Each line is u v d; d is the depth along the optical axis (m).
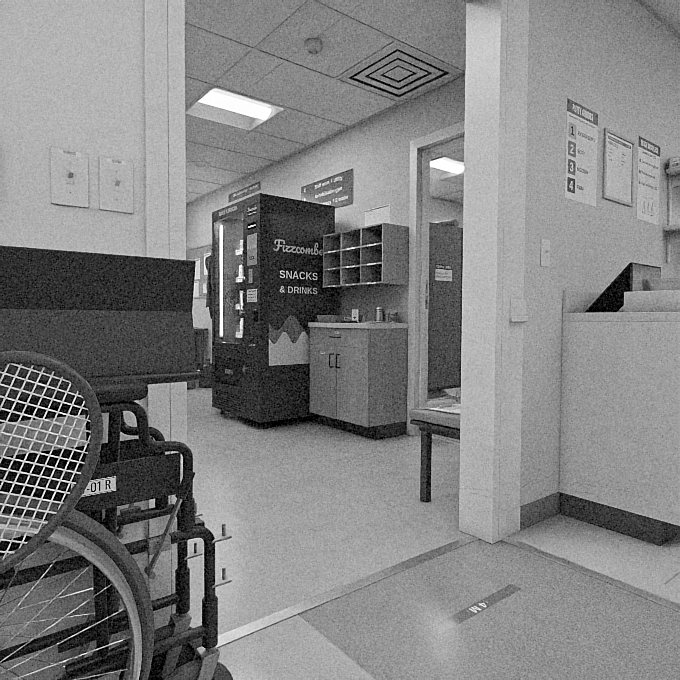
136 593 0.882
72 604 1.077
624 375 2.051
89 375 0.912
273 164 5.371
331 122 4.231
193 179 5.990
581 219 2.332
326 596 1.584
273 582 1.672
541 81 2.097
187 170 5.644
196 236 7.042
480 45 1.971
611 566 1.796
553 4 2.133
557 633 1.409
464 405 2.062
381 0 2.620
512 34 1.944
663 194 2.887
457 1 2.624
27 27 0.995
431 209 6.815
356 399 3.715
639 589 1.637
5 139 0.979
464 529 2.073
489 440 1.970
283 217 4.032
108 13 1.084
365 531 2.080
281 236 4.026
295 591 1.618
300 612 1.497
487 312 1.967
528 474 2.130
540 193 2.118
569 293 2.247
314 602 1.550
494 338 1.944
